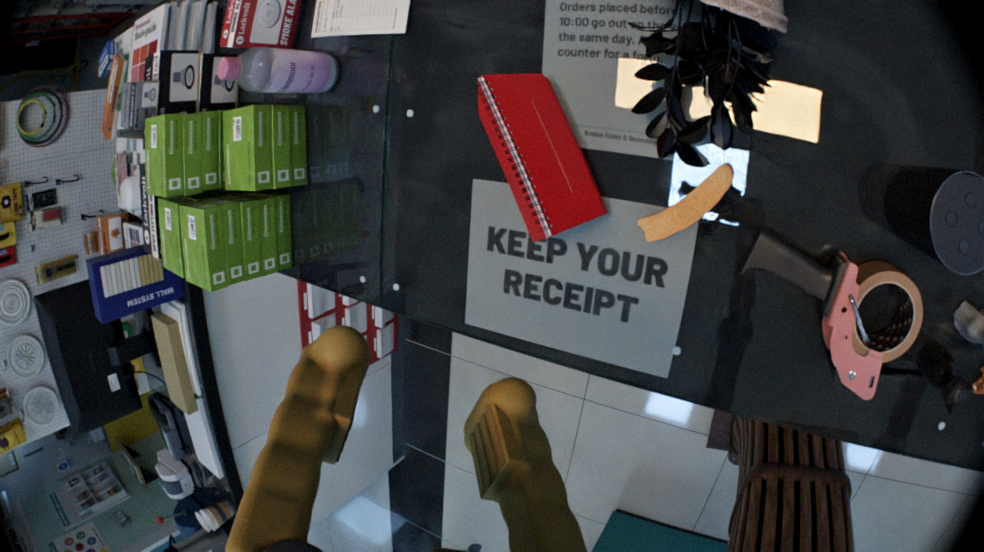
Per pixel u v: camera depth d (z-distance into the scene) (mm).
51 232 1849
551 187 491
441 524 2434
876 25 335
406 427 2351
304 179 795
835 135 404
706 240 515
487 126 573
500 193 634
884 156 376
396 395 2233
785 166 445
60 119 1702
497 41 579
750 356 515
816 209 437
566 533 126
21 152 1568
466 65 610
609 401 1754
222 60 555
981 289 328
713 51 405
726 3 309
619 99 523
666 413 1645
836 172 414
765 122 444
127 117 690
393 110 688
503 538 2226
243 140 704
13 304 1659
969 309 323
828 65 385
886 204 380
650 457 1717
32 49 3569
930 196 261
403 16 625
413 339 2171
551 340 649
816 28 379
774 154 449
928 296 375
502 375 1972
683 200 492
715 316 529
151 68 702
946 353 368
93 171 2011
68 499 2706
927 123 333
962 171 230
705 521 1647
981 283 327
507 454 147
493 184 636
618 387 1722
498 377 1985
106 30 3351
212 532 1505
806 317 469
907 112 345
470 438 176
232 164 734
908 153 358
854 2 341
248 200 759
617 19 495
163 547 2745
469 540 2359
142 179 795
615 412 1751
